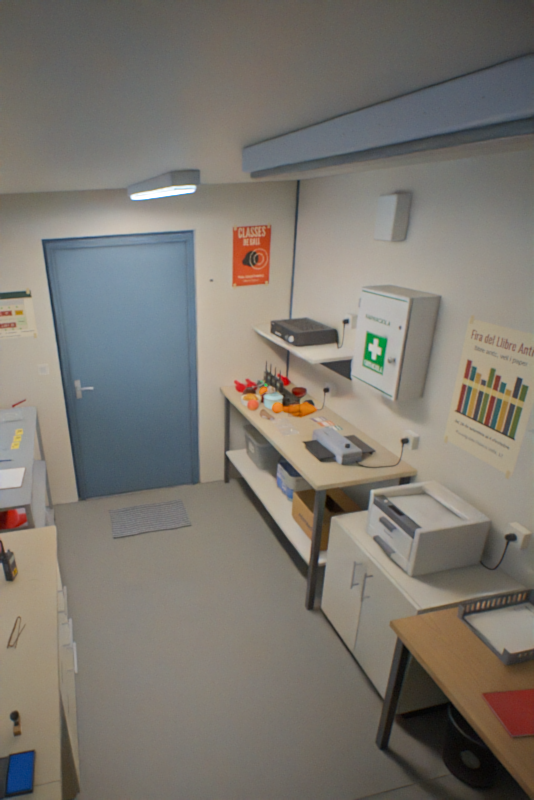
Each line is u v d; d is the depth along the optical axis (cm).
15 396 386.6
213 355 404.7
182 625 300.9
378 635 239.6
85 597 327.0
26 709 152.3
